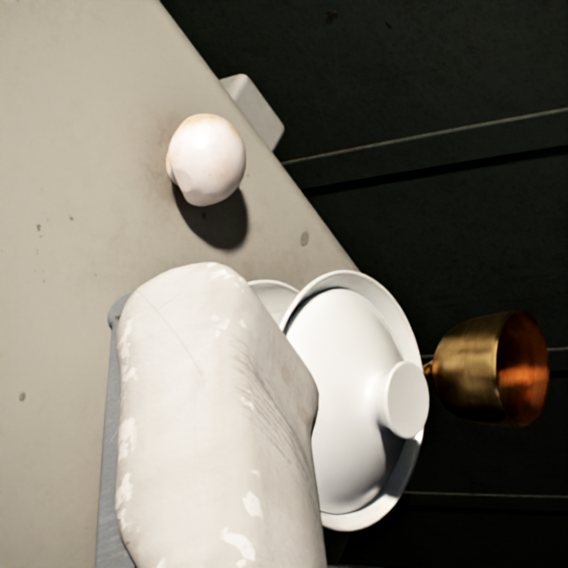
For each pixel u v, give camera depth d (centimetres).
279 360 8.4
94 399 37.9
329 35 54.0
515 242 60.7
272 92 59.1
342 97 57.2
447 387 43.8
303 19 53.9
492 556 95.2
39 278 36.4
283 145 62.3
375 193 62.4
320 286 38.8
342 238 67.0
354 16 52.3
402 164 59.3
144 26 41.4
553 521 85.3
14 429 35.0
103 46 39.6
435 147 57.1
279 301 43.4
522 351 46.4
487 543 93.4
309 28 54.2
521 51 49.8
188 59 43.3
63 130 37.8
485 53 50.8
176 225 41.9
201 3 55.7
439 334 70.9
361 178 61.6
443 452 83.3
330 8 52.6
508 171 56.5
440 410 78.5
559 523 85.2
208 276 8.4
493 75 51.7
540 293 63.4
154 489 6.9
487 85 52.4
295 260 47.5
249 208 45.4
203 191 40.3
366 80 55.5
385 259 66.9
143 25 41.4
